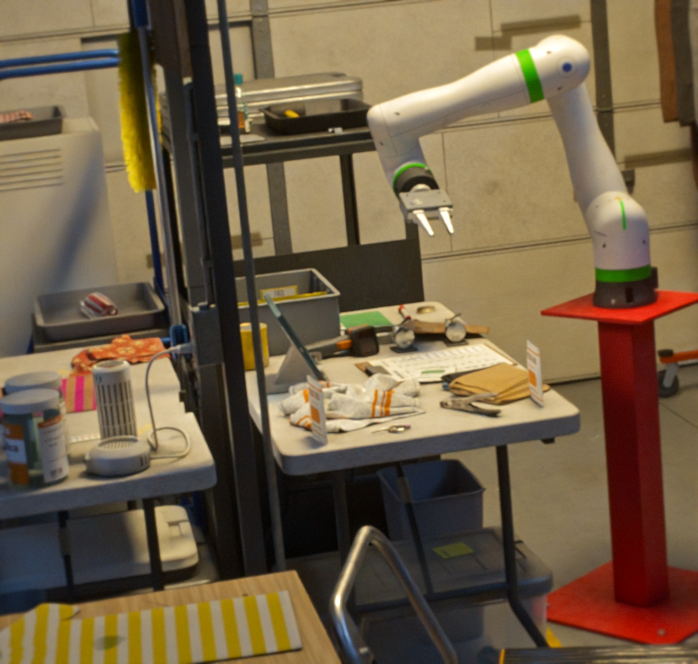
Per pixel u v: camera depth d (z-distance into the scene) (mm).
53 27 6029
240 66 6216
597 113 6459
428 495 4568
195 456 3510
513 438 3540
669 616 4386
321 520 4845
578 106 4380
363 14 6225
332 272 4796
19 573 3991
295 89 5193
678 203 6590
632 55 6442
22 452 3380
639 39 6435
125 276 6246
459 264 6474
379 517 4873
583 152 4403
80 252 5092
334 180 6321
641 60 6452
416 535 3833
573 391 6544
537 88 4178
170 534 4190
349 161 5696
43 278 5087
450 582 3872
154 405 3928
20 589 3964
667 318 6671
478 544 4083
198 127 3343
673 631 4295
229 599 2333
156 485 3418
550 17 6357
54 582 3975
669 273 6637
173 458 3511
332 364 4143
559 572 4781
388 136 4209
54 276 5092
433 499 4267
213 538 5316
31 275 5079
